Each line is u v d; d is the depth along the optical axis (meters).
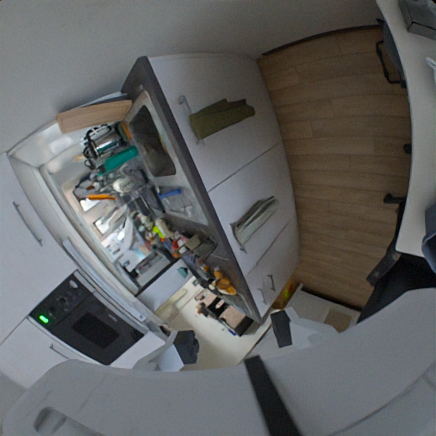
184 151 0.634
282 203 1.212
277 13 0.330
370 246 1.111
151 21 0.258
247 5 0.276
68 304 0.607
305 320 0.077
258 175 0.979
